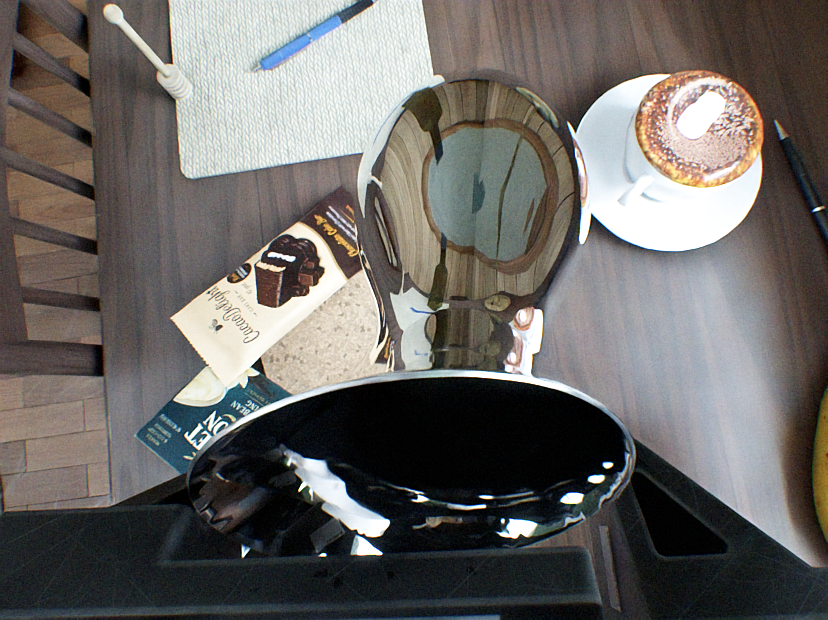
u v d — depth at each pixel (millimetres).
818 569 87
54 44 1368
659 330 445
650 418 435
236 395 407
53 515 83
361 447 124
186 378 461
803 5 479
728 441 430
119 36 513
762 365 437
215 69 498
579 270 456
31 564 76
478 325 102
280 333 425
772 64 473
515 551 69
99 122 501
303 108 488
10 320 406
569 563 67
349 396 117
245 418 64
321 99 488
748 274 448
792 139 462
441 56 491
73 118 1335
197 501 80
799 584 85
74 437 1219
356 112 484
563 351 447
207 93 495
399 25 494
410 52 490
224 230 478
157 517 80
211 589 70
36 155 1326
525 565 68
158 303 472
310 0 503
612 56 482
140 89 503
